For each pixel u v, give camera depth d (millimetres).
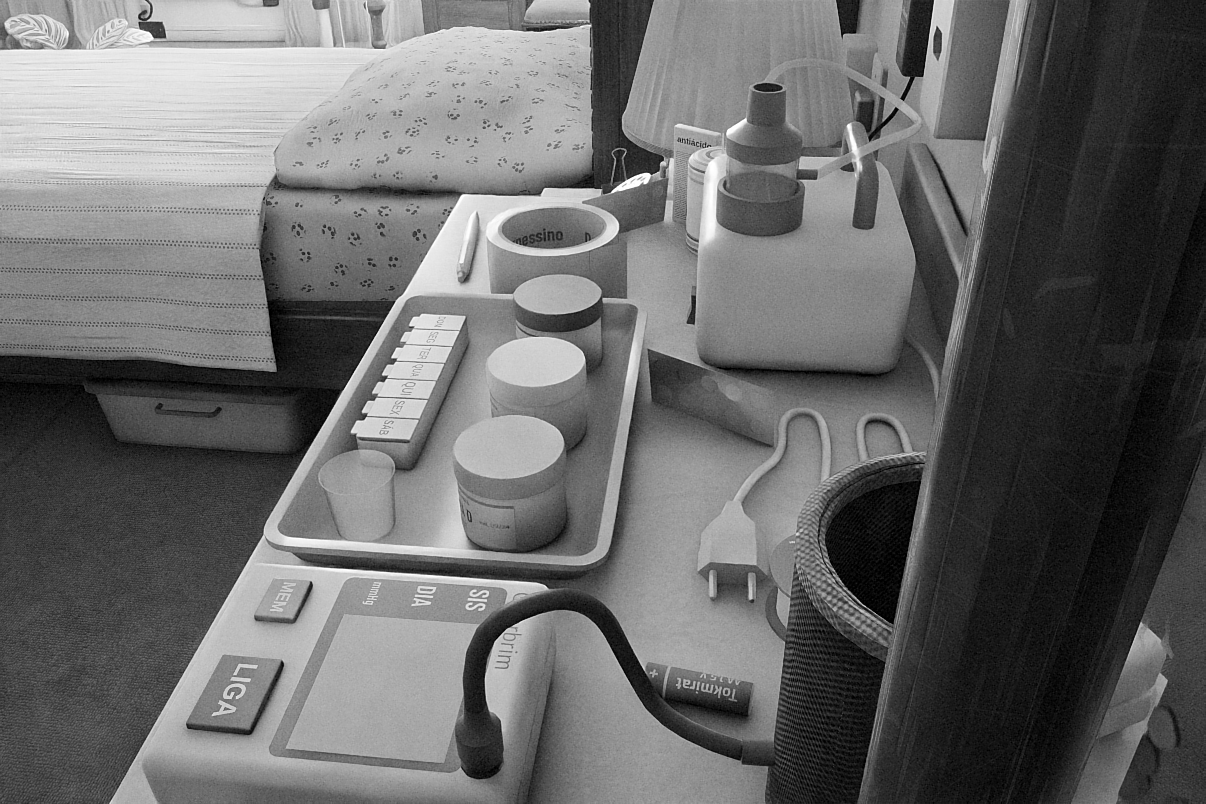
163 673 1565
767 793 416
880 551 400
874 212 647
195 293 1720
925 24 774
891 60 1139
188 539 1824
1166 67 81
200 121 2006
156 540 1823
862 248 636
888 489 384
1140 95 82
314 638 431
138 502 1914
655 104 1028
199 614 1669
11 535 1839
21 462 2023
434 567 530
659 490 595
